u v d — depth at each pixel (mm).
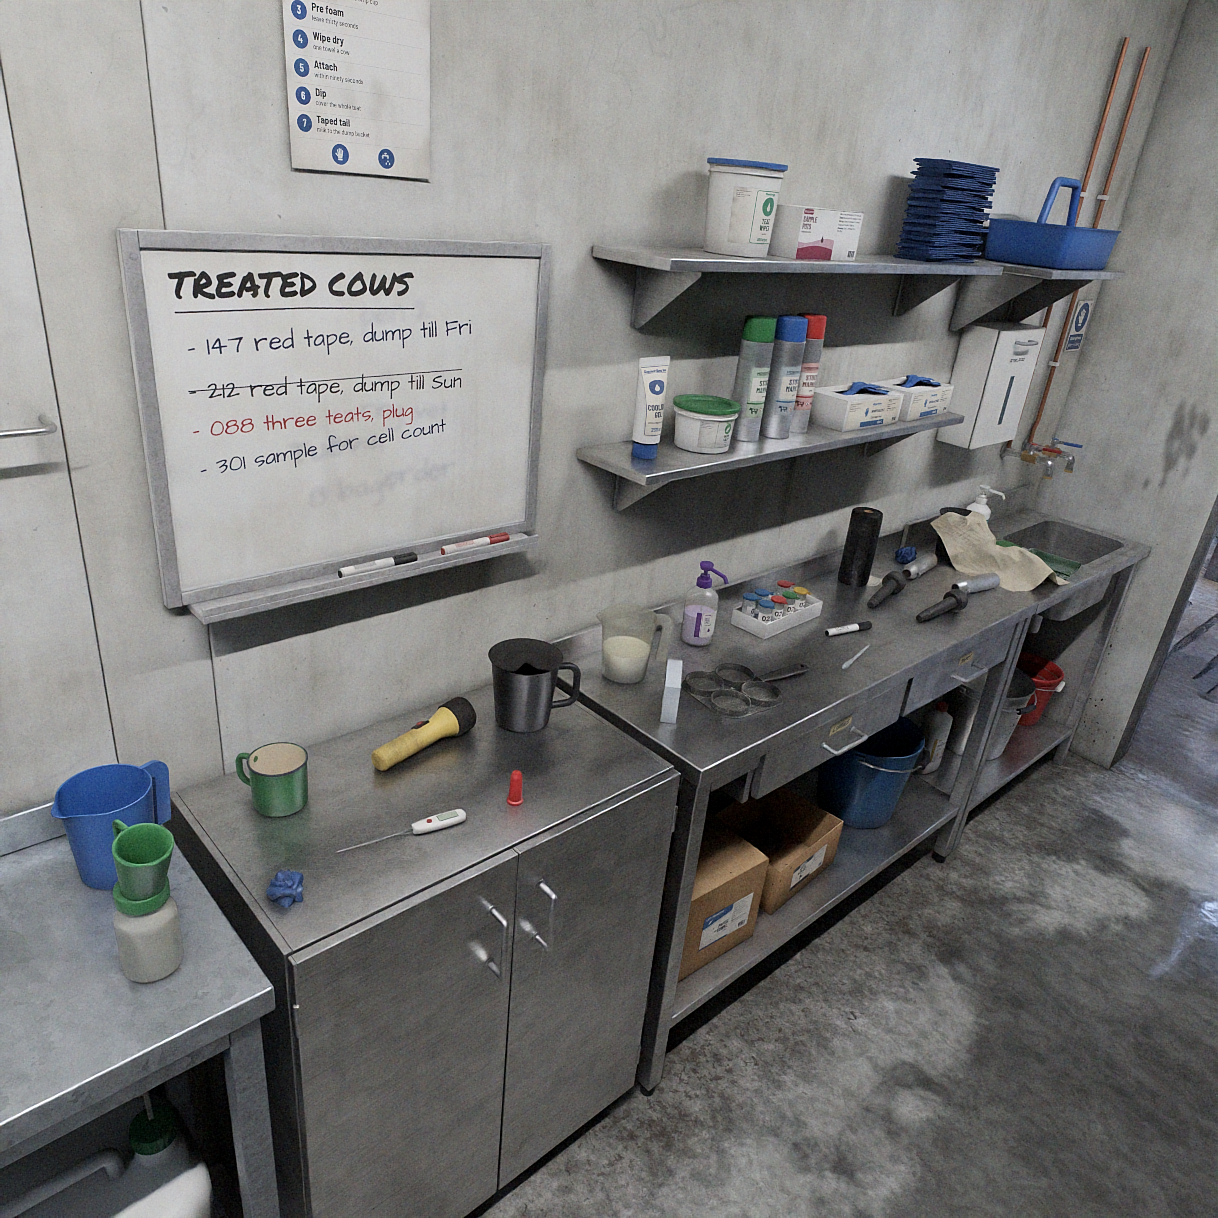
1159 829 3117
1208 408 2927
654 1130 1963
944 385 2313
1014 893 2755
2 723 1227
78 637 1251
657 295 1656
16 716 1236
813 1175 1905
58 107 1020
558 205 1509
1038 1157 1988
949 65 2068
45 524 1171
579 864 1506
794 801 2505
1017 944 2563
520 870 1403
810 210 1693
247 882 1275
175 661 1359
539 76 1399
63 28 997
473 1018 1470
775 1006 2292
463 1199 1662
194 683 1393
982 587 2478
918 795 2788
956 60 2079
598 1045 1787
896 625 2252
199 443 1247
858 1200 1866
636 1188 1847
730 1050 2163
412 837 1391
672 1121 1986
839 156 1933
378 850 1358
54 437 1140
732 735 1731
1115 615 3158
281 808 1395
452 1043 1457
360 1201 1448
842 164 1949
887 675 2009
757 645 2083
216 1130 1768
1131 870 2905
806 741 1890
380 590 1560
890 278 2228
